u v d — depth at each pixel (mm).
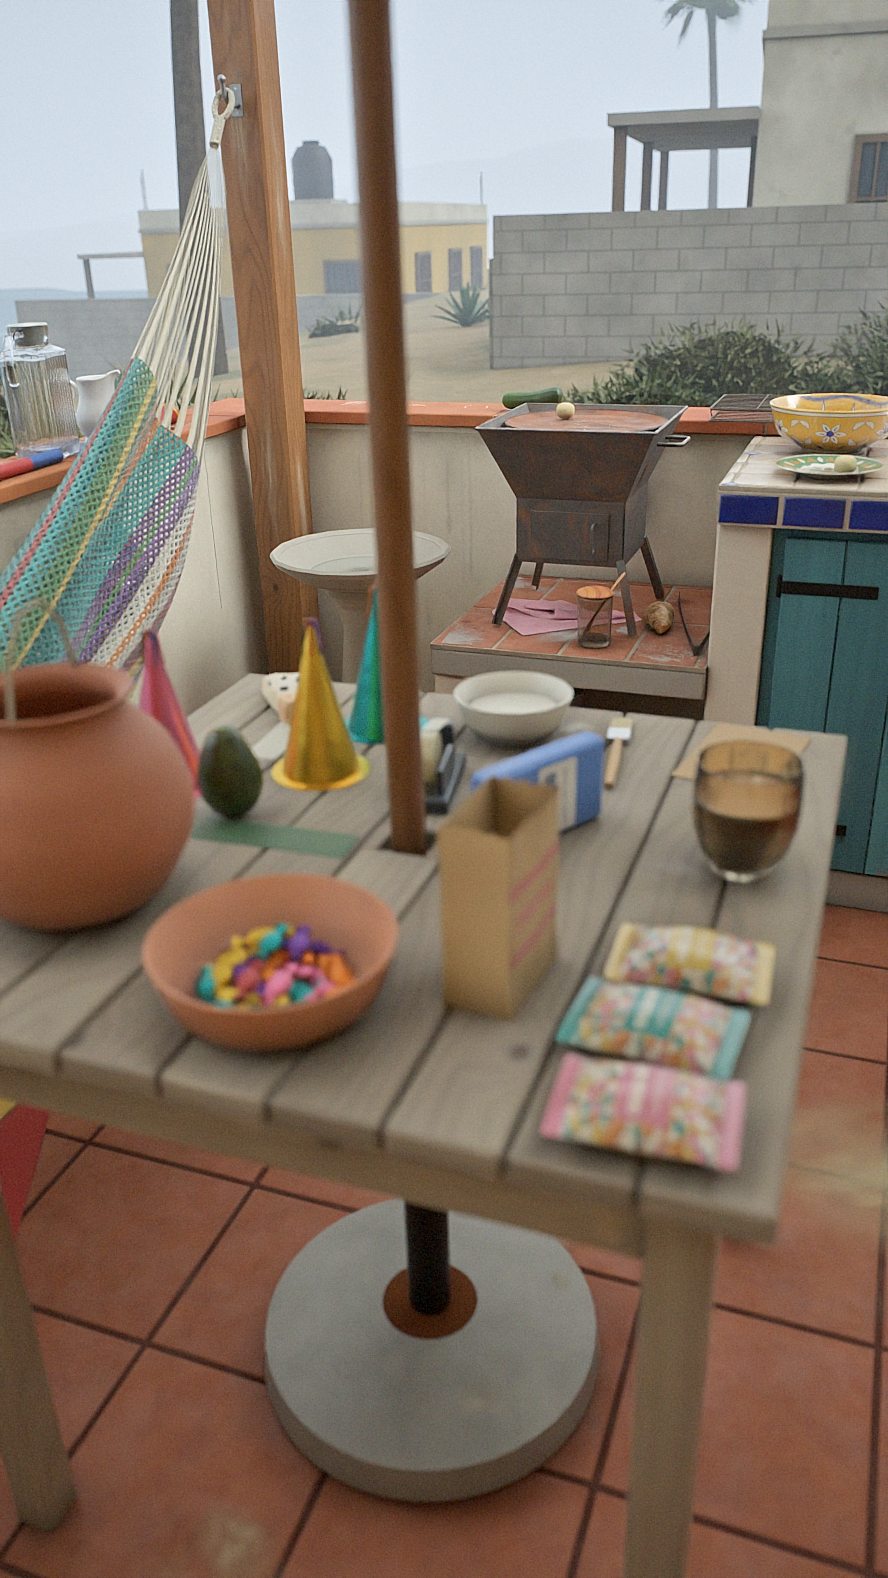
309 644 1286
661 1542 958
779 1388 1447
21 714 1100
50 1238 1696
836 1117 1877
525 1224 883
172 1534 1305
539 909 939
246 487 3022
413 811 1157
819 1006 2141
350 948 989
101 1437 1412
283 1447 1394
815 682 2255
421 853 1183
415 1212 1380
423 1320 1442
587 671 2391
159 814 1010
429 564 2589
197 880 1134
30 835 957
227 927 1002
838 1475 1345
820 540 2147
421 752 1142
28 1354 1222
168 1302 1588
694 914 1054
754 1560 1263
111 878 992
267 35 2540
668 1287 841
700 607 2659
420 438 2903
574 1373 1401
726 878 1119
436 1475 1302
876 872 2370
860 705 2244
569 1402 1370
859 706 2246
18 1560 1284
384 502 1025
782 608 2219
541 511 2465
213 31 2518
